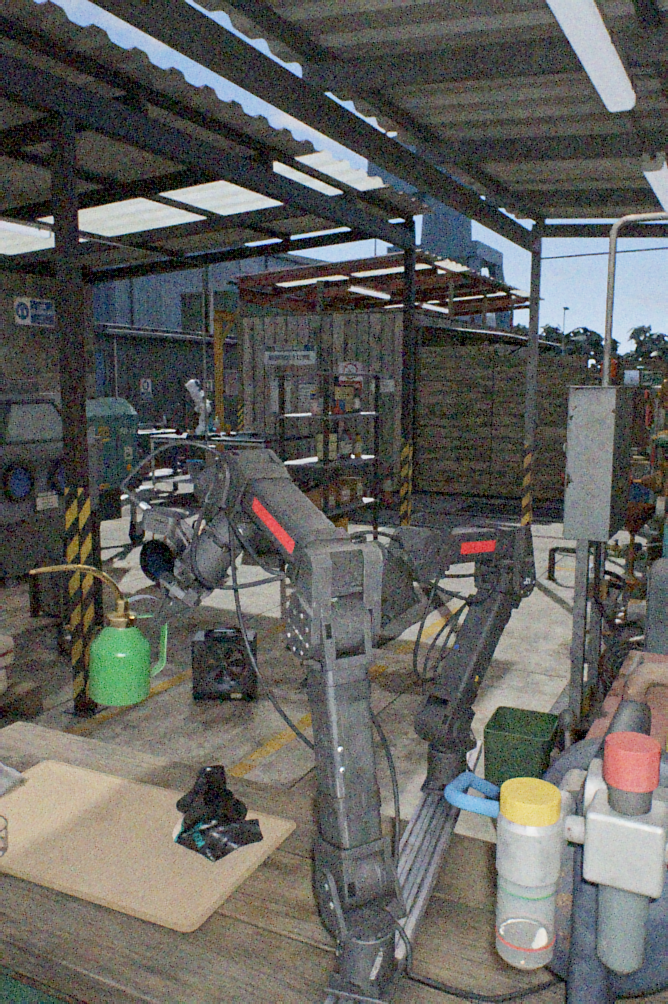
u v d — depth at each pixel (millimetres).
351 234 7248
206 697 4076
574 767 946
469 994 874
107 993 916
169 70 3932
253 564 7145
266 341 12440
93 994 926
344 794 860
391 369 11593
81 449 3747
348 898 869
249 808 1285
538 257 6422
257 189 4885
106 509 7318
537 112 3840
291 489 975
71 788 1338
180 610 1093
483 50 2906
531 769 2956
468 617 1345
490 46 2894
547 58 2815
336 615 866
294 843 1187
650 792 660
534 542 8204
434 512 10078
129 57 3768
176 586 1020
